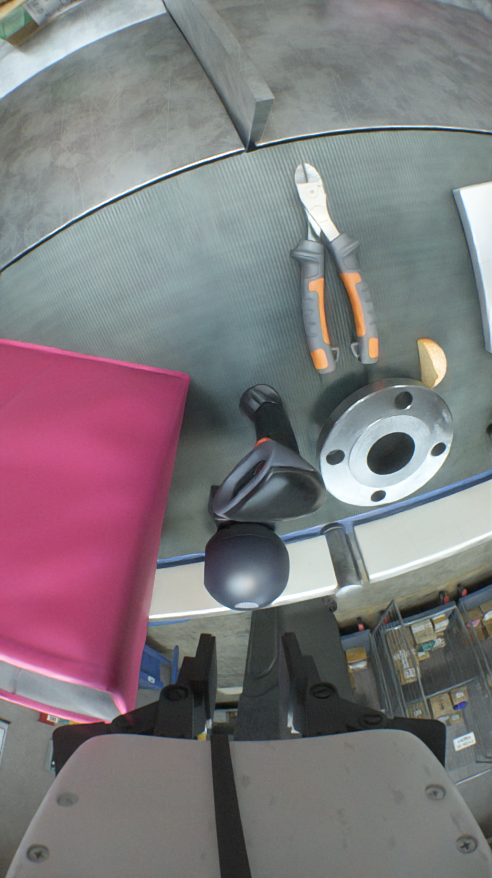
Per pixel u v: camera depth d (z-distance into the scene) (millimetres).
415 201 217
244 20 163
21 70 185
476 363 311
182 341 298
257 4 152
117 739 59
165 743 60
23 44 150
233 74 125
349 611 2348
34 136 217
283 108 190
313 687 95
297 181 210
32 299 262
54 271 249
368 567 385
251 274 264
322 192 211
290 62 176
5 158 224
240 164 206
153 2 147
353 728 74
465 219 214
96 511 151
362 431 287
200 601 424
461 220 222
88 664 90
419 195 213
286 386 328
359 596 2196
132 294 269
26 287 254
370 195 219
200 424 352
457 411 348
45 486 153
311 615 1893
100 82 198
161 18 168
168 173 213
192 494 411
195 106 198
